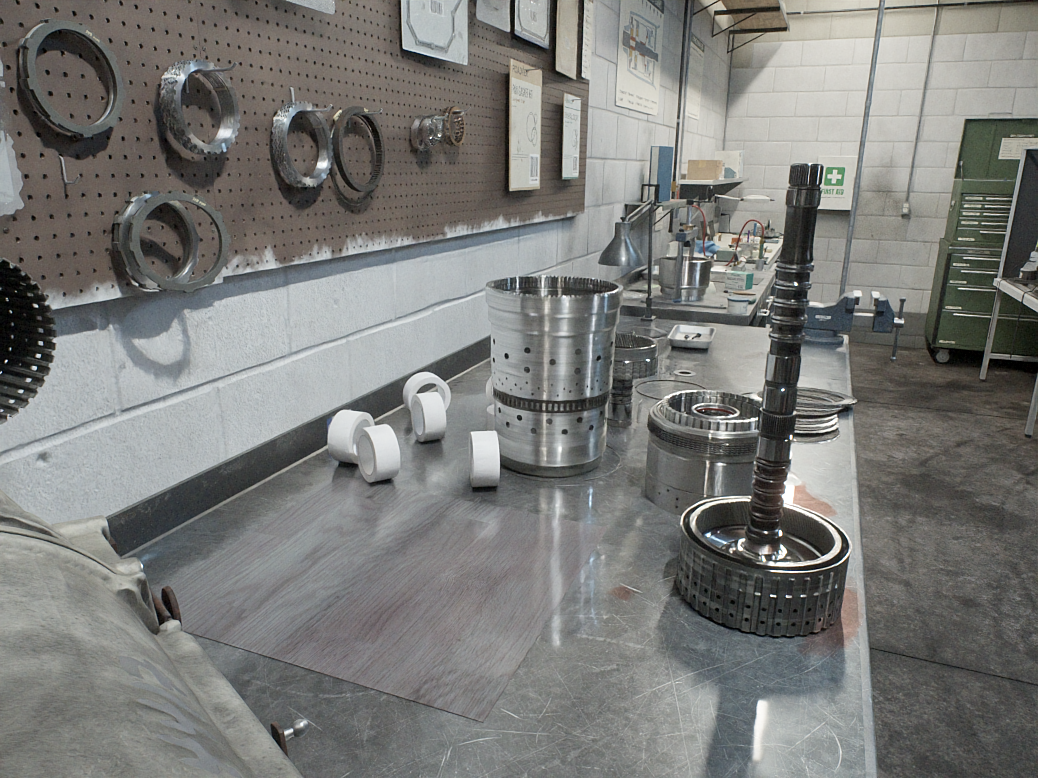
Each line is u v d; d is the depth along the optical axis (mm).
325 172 1451
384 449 1429
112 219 1070
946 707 2202
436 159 1911
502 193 2317
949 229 6070
